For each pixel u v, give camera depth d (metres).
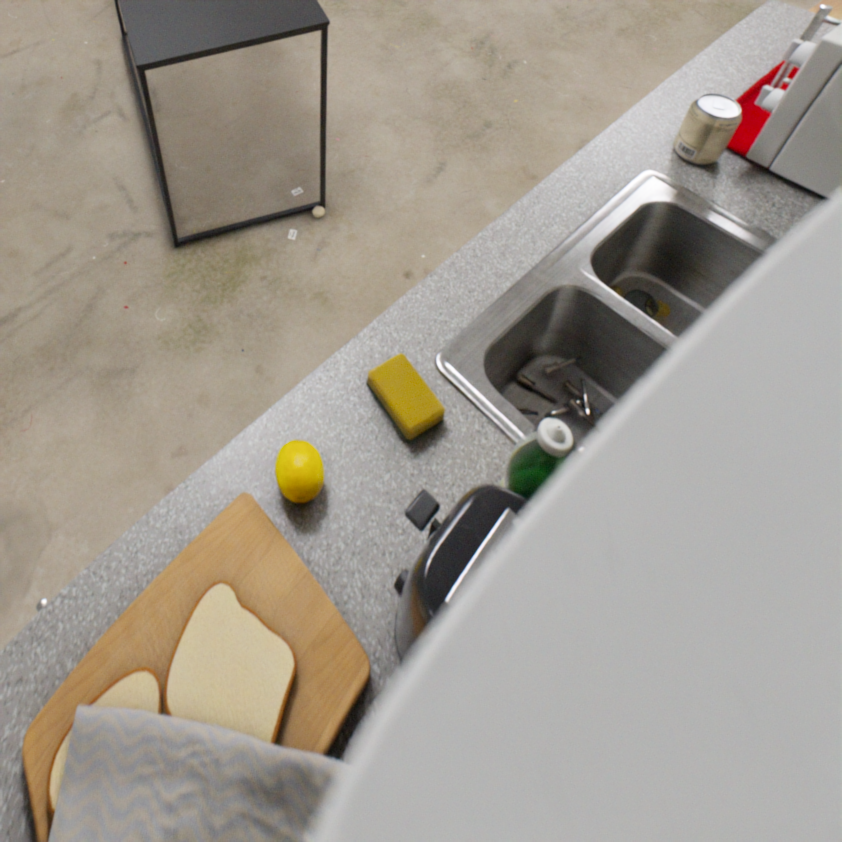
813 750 0.096
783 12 1.530
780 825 0.092
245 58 2.950
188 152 2.600
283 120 2.676
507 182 2.389
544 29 2.925
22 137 2.728
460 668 0.097
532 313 1.109
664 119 1.345
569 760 0.093
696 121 1.217
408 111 2.658
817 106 1.132
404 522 0.908
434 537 0.738
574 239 1.172
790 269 0.132
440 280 1.142
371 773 0.092
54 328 2.141
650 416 0.115
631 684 0.096
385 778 0.092
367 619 0.847
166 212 2.383
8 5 3.365
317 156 2.535
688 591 0.102
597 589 0.101
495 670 0.097
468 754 0.093
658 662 0.098
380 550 0.890
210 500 0.942
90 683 0.818
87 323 2.143
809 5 2.897
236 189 2.458
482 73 2.771
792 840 0.092
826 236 0.136
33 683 0.840
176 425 1.908
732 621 0.100
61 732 0.800
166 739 0.767
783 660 0.099
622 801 0.092
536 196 1.243
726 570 0.103
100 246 2.337
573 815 0.091
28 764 0.791
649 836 0.091
